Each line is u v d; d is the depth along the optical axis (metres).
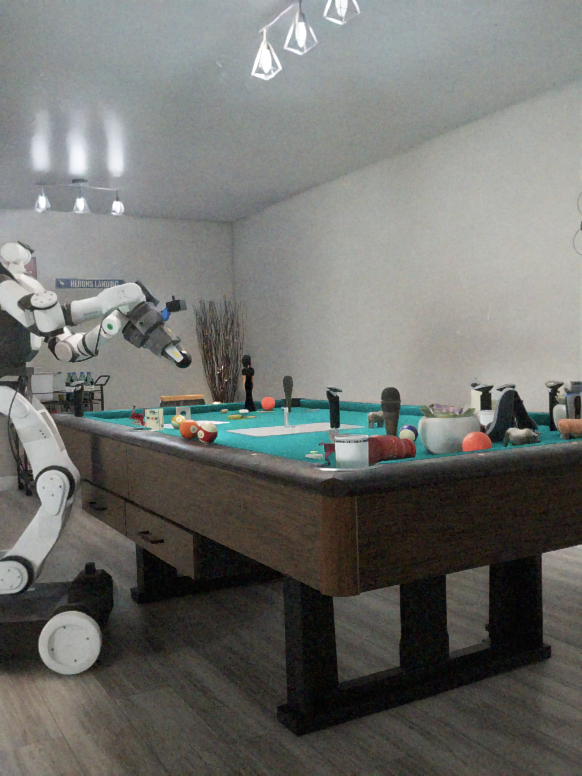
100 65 3.380
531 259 4.068
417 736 2.010
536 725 2.043
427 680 2.251
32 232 6.425
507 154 4.179
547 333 3.997
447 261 4.654
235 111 4.081
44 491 2.646
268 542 1.651
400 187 5.021
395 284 5.120
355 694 2.149
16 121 4.103
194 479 2.012
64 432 3.336
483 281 4.392
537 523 1.673
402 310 5.067
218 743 2.010
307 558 1.505
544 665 2.436
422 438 1.999
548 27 3.131
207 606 3.157
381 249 5.238
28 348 2.650
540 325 4.036
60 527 2.698
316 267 5.997
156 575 3.250
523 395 4.165
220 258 7.265
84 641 2.500
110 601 2.918
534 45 3.315
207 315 7.209
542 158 3.966
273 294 6.645
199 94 3.800
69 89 3.659
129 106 3.938
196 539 2.011
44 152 4.720
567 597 3.103
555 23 3.093
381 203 5.212
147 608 3.155
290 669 2.100
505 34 3.191
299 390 6.326
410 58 3.425
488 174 4.314
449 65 3.522
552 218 3.929
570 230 3.832
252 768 1.879
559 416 2.280
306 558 1.509
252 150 4.855
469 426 1.948
